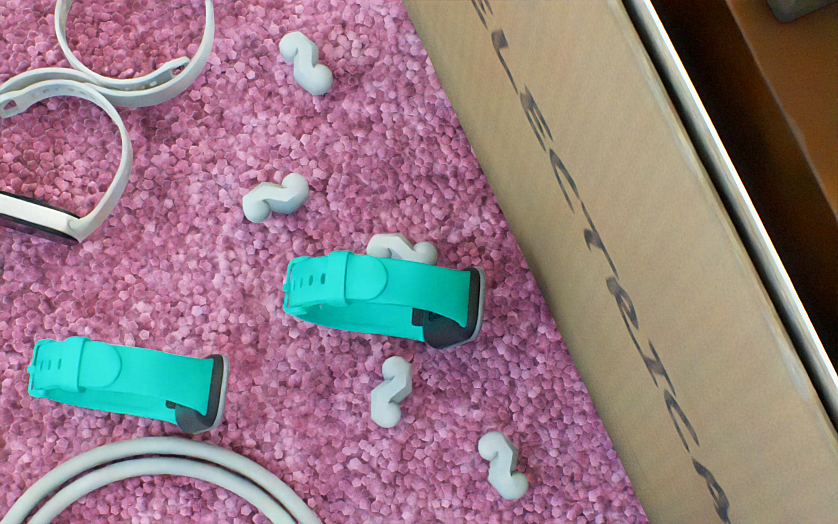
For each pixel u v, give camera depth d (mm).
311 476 793
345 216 815
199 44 829
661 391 634
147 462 784
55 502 780
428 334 787
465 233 813
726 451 577
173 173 817
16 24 832
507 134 714
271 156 819
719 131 805
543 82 612
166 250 812
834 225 702
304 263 754
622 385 702
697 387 579
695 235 508
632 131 526
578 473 792
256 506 783
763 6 713
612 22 499
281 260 810
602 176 583
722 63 760
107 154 819
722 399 554
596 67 536
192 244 811
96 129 822
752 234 480
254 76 827
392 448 794
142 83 807
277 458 793
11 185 816
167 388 736
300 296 752
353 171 819
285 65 828
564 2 540
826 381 471
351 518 787
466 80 753
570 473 793
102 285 809
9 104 824
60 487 789
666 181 513
